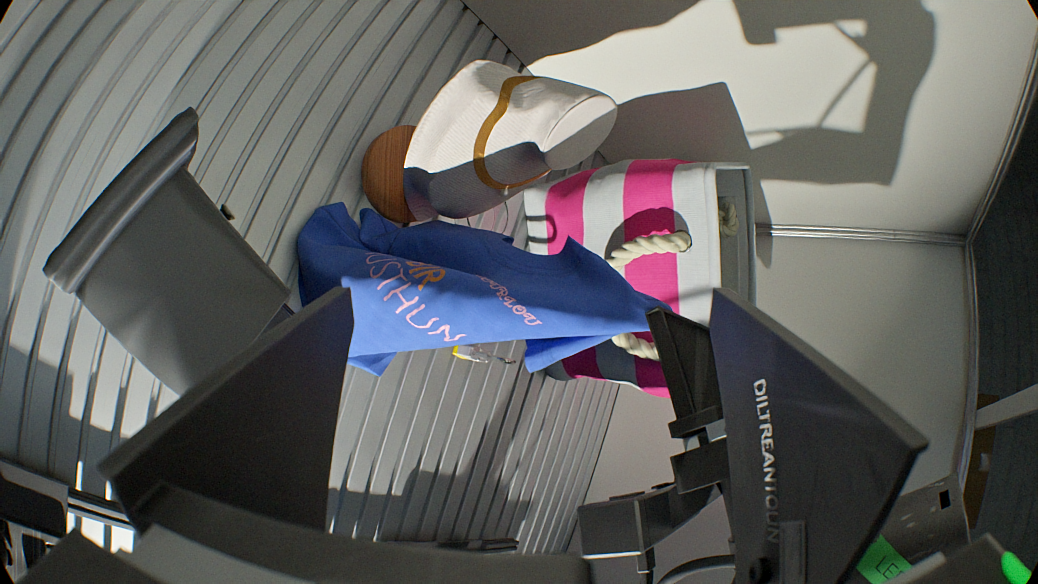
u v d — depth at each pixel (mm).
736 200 675
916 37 283
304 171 417
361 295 334
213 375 54
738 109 577
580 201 607
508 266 343
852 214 676
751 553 67
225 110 327
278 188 386
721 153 698
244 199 359
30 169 177
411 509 537
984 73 245
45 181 188
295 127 401
